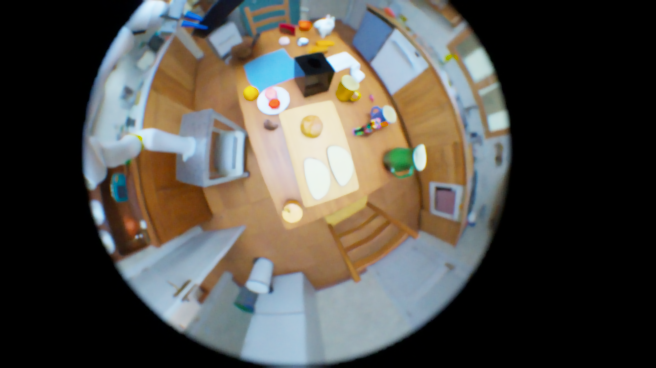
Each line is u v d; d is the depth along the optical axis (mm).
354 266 329
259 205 1166
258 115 467
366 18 706
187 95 1062
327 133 437
